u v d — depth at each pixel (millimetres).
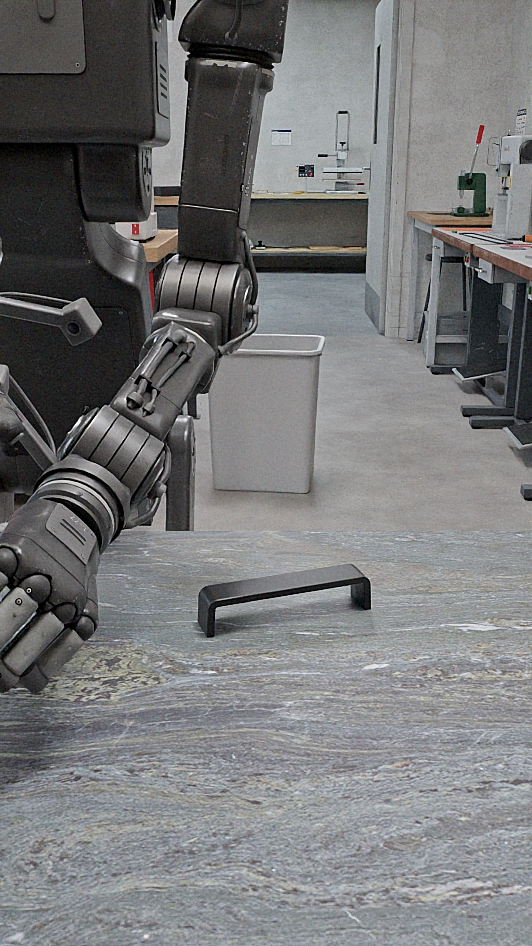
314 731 550
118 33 778
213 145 822
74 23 774
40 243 912
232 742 540
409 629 672
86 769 515
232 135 818
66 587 491
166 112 895
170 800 490
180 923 410
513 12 5165
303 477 2995
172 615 692
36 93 794
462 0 5148
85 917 414
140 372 707
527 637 661
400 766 518
